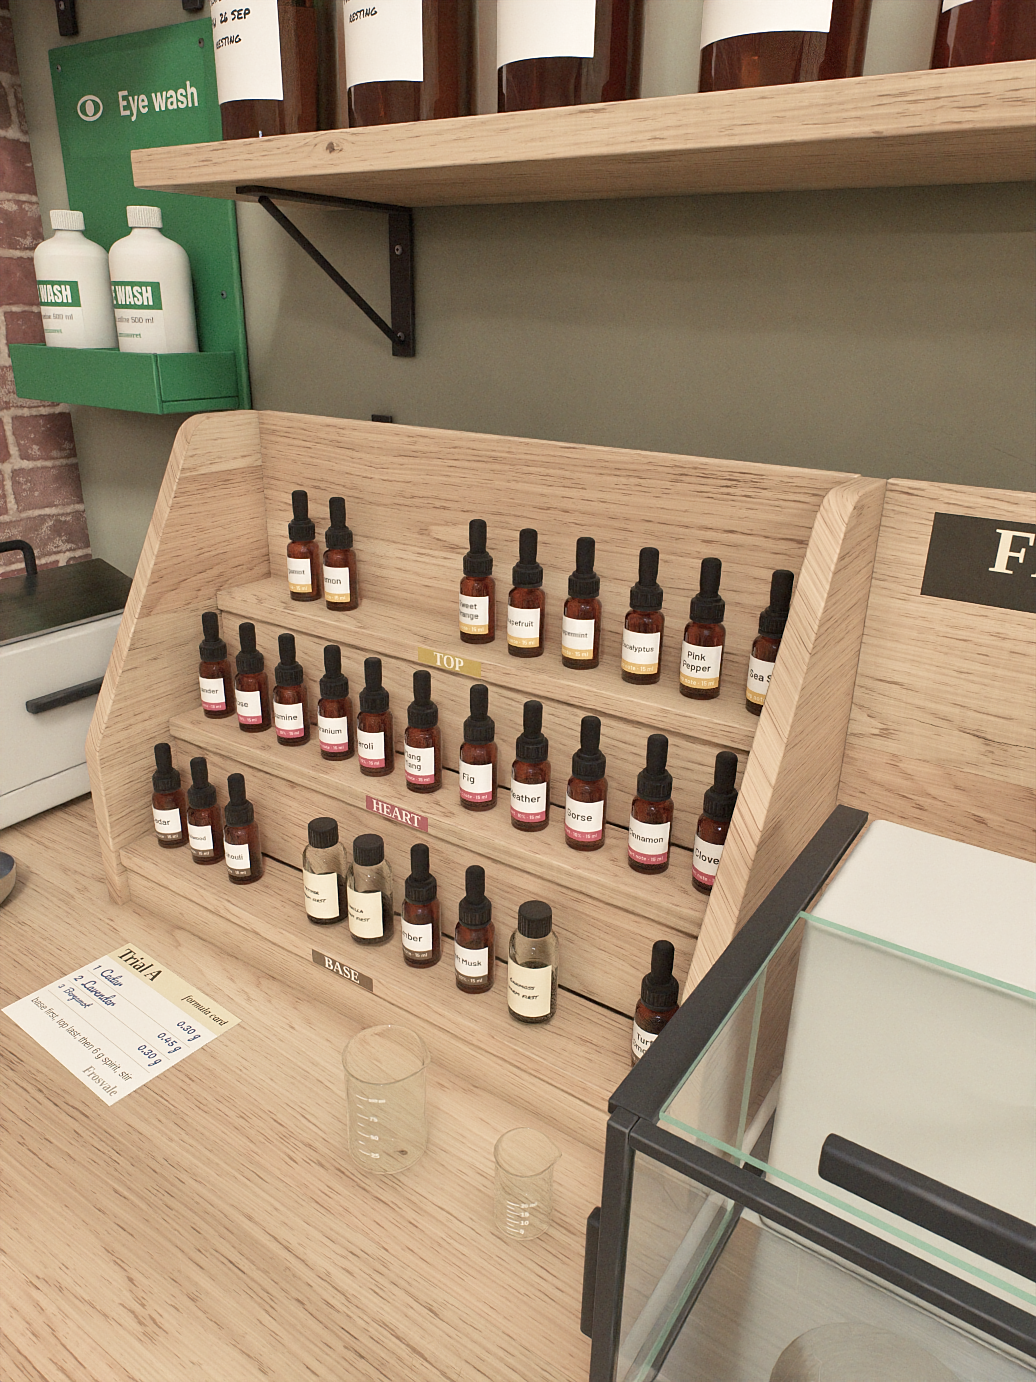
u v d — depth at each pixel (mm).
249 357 1014
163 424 1124
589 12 568
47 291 1012
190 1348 489
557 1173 593
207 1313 506
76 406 1207
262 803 805
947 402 658
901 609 587
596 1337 336
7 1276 523
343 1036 699
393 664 760
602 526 686
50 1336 493
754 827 516
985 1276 251
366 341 921
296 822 787
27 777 947
